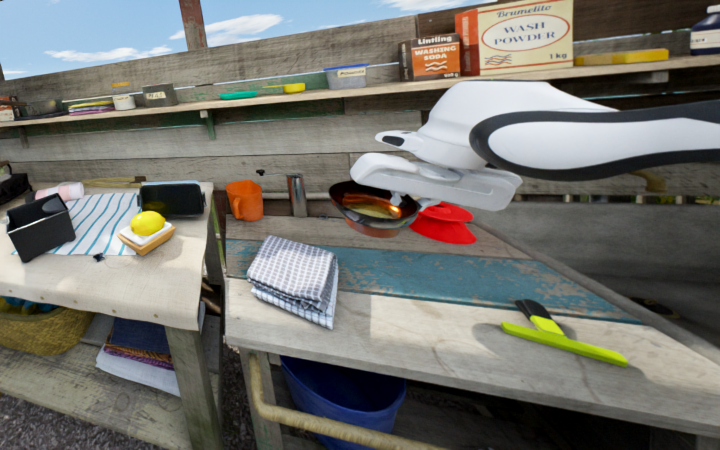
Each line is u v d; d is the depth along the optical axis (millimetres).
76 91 1126
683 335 368
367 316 451
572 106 294
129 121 1078
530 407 608
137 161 1102
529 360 361
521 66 622
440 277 513
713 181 636
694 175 644
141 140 1078
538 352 369
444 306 453
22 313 921
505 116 282
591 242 686
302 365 729
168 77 993
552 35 598
